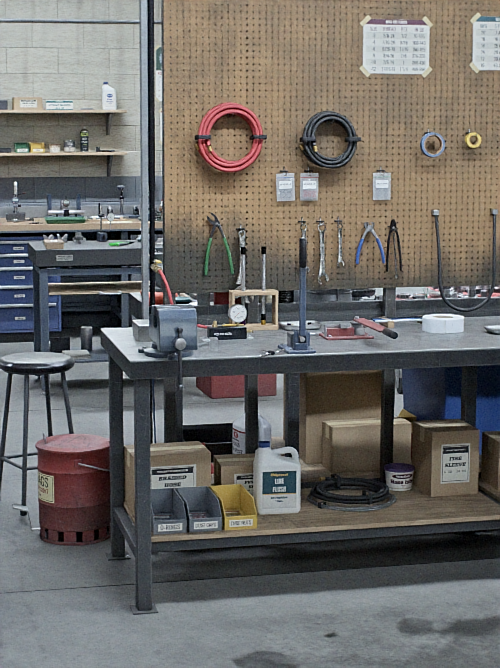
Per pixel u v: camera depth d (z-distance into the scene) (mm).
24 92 11503
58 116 11591
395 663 4611
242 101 5771
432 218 6022
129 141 11748
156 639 4821
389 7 5850
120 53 11629
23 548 5830
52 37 11490
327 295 6087
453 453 5746
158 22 11636
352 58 5847
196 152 5759
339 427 6225
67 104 11414
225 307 5942
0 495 6640
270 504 5485
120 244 9117
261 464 5463
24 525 6157
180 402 5983
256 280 5891
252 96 5784
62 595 5261
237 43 5733
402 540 5951
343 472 6259
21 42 11442
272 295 5631
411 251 6022
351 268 5974
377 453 6287
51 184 11657
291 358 5025
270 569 5570
